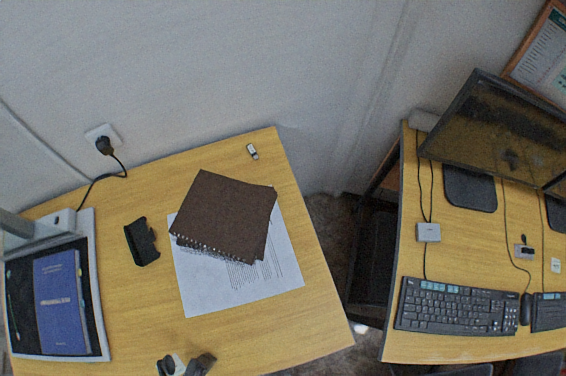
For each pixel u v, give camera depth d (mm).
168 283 574
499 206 645
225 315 543
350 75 689
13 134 412
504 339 465
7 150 435
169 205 665
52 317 466
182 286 571
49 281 511
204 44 470
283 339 519
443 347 485
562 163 423
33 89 360
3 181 506
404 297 536
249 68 569
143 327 521
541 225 605
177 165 720
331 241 1355
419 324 500
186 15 397
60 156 558
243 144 747
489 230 613
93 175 694
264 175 701
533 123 374
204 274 585
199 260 600
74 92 428
